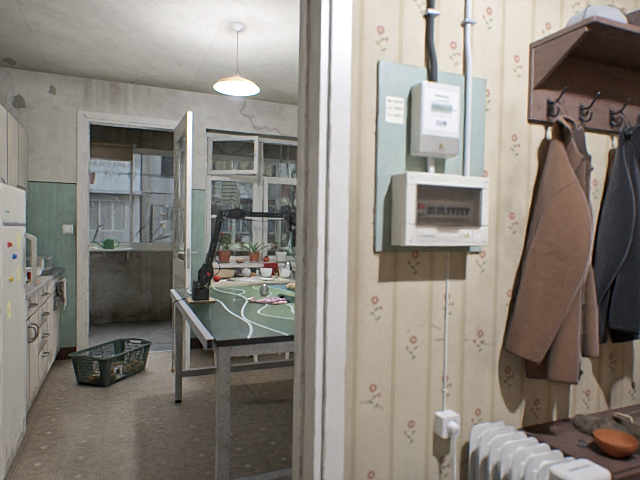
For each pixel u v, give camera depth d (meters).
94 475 2.295
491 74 1.527
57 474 2.298
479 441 1.452
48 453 2.508
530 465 1.295
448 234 1.369
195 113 4.666
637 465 1.376
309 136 1.367
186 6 2.858
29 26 3.185
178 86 4.479
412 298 1.436
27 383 2.780
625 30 1.426
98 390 3.484
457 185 1.365
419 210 1.345
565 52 1.459
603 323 1.680
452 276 1.493
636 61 1.678
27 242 4.137
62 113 4.209
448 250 1.470
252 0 2.769
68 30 3.239
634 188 1.625
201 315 2.267
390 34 1.373
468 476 1.497
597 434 1.490
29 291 2.665
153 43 3.442
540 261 1.498
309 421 1.357
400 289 1.418
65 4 2.859
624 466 1.368
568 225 1.468
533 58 1.571
